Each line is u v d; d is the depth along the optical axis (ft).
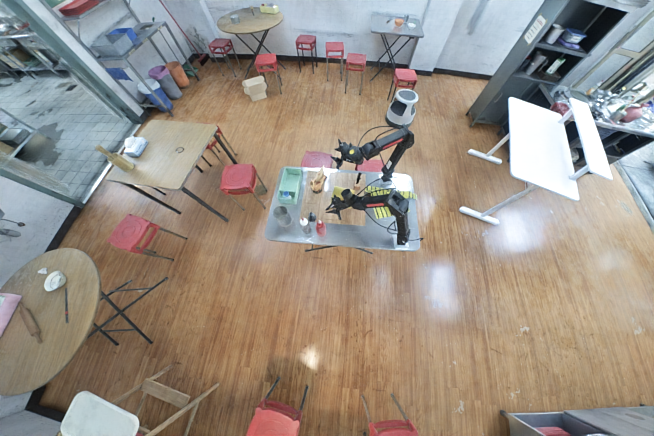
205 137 4.937
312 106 9.180
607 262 6.101
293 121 8.706
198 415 4.329
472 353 5.000
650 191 7.544
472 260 6.110
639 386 4.489
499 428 4.268
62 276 3.218
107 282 5.585
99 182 7.175
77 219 6.470
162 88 8.738
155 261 5.912
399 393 4.625
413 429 3.239
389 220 4.003
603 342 5.030
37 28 4.839
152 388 3.747
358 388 4.667
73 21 5.519
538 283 5.803
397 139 3.027
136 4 7.363
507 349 5.029
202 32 9.491
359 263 6.025
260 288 5.656
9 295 2.985
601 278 5.860
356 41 9.796
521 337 5.153
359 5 8.393
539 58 6.050
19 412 3.777
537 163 4.699
